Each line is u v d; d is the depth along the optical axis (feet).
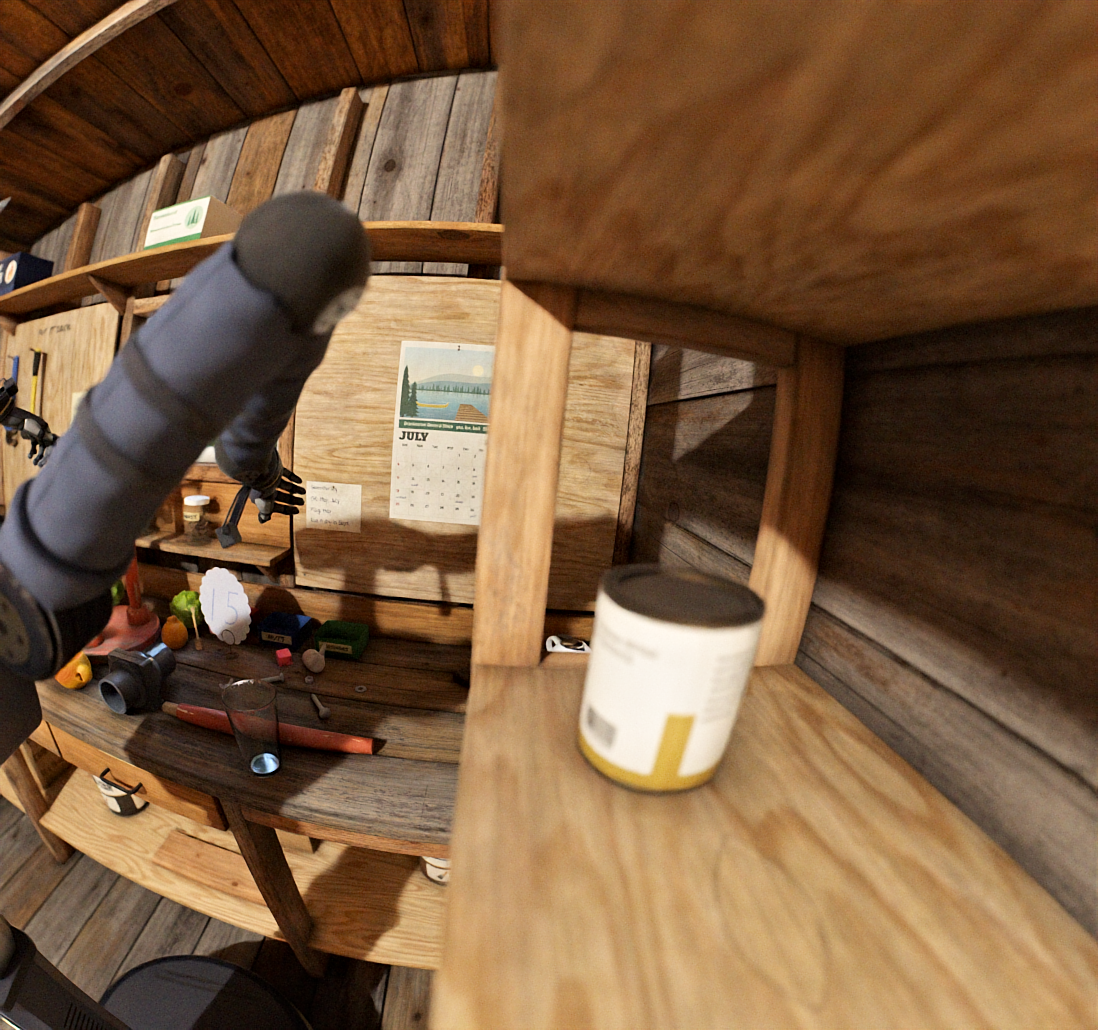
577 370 3.347
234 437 1.209
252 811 1.783
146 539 3.008
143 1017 0.818
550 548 1.260
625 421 3.435
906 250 0.535
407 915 2.675
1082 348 0.401
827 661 1.239
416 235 2.635
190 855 2.506
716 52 0.274
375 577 3.521
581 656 1.403
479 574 1.258
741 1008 0.305
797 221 0.577
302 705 2.470
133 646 2.398
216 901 2.202
